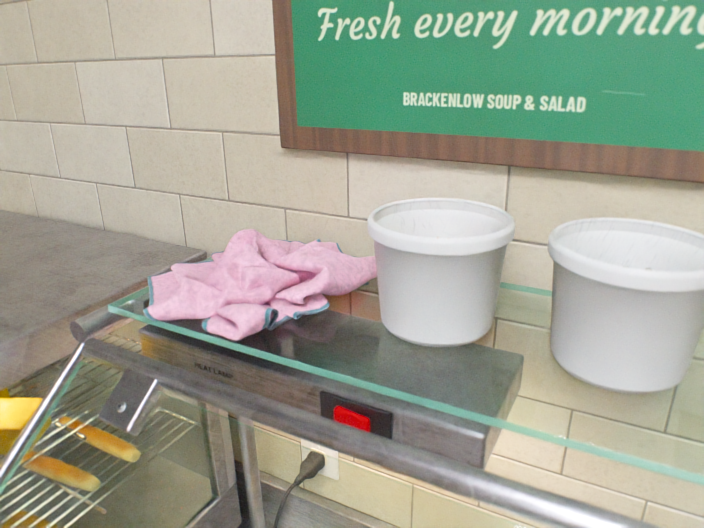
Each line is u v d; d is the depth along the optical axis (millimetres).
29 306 627
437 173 636
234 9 695
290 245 720
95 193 956
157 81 799
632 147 513
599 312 391
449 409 404
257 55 703
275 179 753
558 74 523
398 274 462
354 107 640
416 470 386
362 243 718
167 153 837
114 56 827
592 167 536
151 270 725
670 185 522
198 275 631
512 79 545
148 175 875
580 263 386
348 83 634
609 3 482
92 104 884
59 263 757
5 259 776
